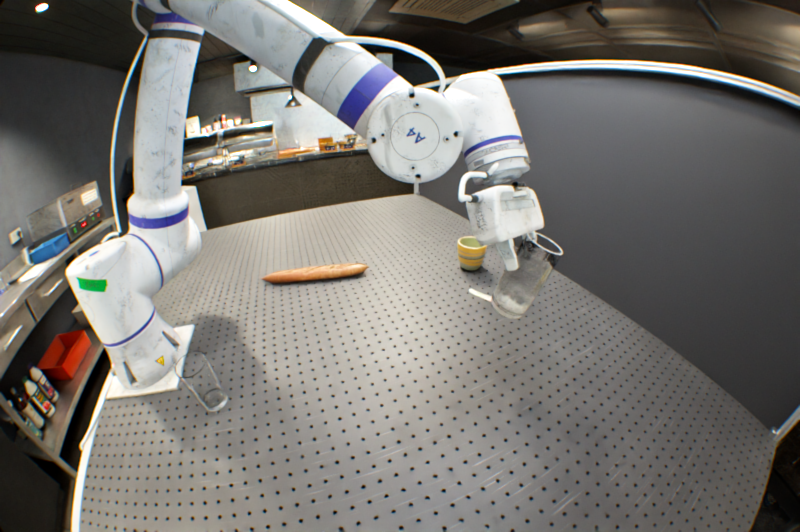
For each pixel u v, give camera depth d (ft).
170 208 1.514
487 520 0.872
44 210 2.447
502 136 1.204
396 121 0.818
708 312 1.287
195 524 0.699
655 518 0.640
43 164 2.662
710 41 3.429
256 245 3.437
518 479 1.030
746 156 0.824
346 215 4.367
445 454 1.187
